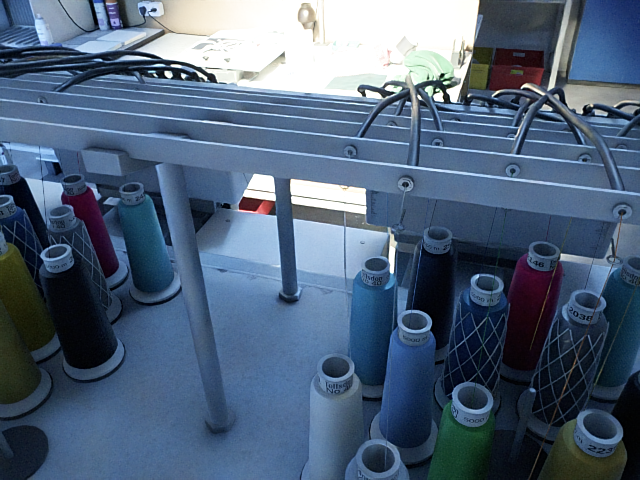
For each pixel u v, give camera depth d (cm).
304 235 77.5
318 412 36.1
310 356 53.5
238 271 64.5
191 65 56.9
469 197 23.6
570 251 63.7
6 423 48.2
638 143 36.8
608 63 468.7
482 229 65.4
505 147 33.8
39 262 57.4
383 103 34.6
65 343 49.8
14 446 45.9
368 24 304.1
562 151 32.8
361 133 31.6
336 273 70.5
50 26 315.4
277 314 58.4
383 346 46.5
